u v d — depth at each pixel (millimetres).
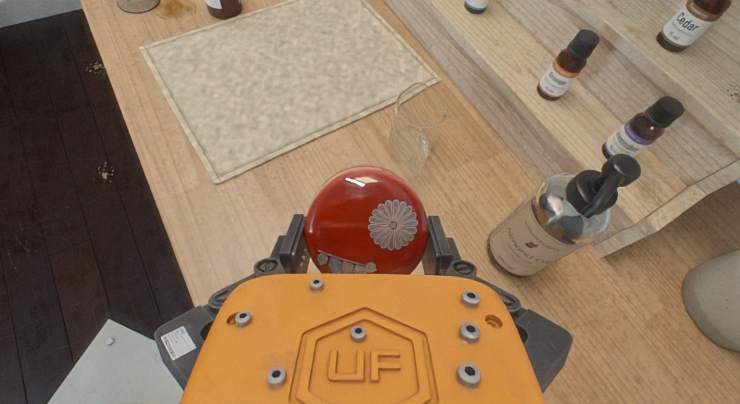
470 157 438
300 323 111
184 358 125
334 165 413
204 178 389
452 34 447
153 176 384
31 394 1026
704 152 338
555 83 378
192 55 461
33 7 1619
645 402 332
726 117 316
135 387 1048
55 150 1374
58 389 1027
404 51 503
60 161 1356
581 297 372
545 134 387
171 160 395
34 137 1390
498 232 355
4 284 1148
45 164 1345
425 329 110
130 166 1376
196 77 446
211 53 466
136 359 1080
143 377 1061
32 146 1372
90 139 1410
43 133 1401
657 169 370
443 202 406
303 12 519
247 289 126
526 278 375
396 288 126
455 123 459
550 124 383
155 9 497
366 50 497
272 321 112
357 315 114
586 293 374
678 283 390
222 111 426
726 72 344
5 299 1129
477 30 440
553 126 382
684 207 337
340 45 496
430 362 100
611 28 360
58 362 1068
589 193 259
